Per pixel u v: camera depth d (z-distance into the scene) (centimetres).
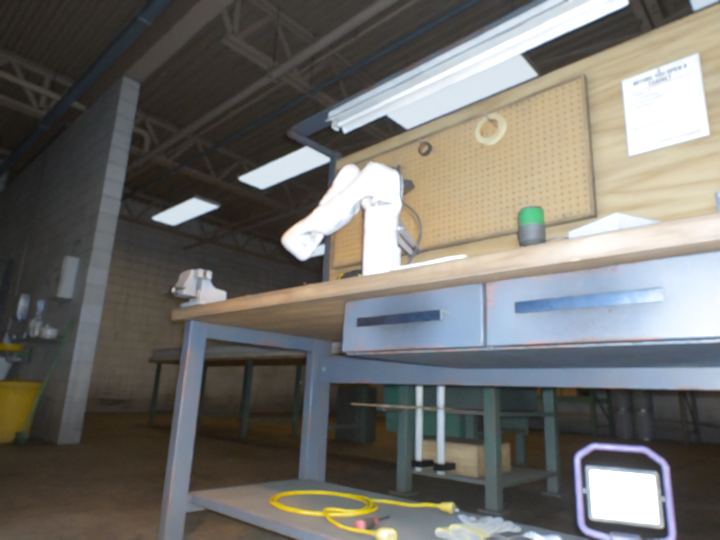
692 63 152.6
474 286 106.9
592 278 90.5
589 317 89.4
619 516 102.9
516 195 181.9
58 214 649.8
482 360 132.5
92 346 518.1
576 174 168.1
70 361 506.2
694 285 79.5
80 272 542.3
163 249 1217.6
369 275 122.0
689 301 79.5
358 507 164.5
